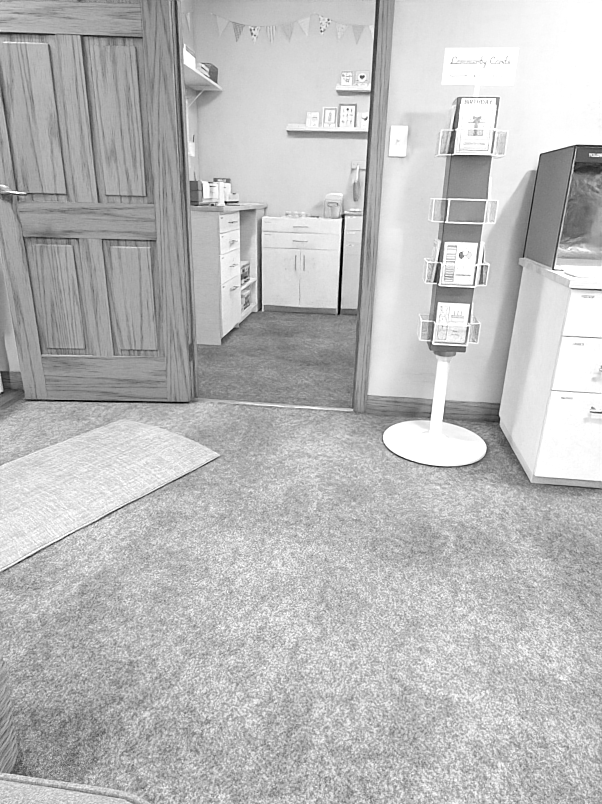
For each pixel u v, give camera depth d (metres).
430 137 2.176
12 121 2.217
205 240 3.465
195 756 1.003
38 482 1.890
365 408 2.601
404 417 2.575
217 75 4.406
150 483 1.914
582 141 2.118
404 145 2.193
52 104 2.191
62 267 2.420
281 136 4.595
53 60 2.144
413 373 2.525
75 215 2.341
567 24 1.994
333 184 4.679
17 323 2.502
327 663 1.210
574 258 2.229
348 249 4.518
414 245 2.327
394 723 1.077
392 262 2.363
